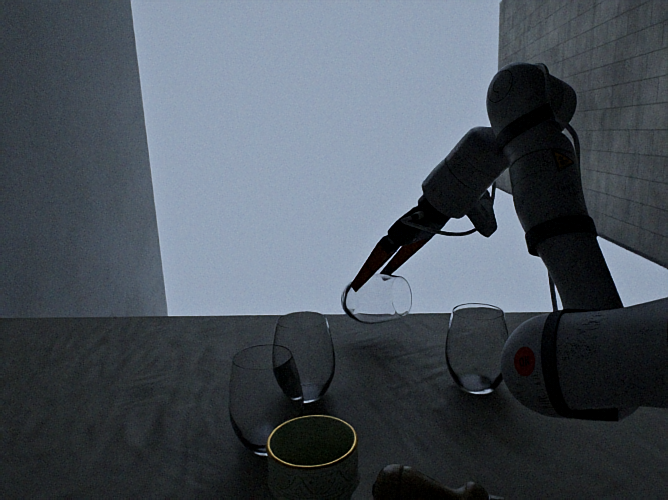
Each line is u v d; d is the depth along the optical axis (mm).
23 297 1485
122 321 991
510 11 8290
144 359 813
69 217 1713
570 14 5737
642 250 4274
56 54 1664
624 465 514
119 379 748
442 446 557
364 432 590
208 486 509
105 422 634
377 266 756
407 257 828
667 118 3860
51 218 1619
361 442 571
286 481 417
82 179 1793
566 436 566
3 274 1409
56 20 1668
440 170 676
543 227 517
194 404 668
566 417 432
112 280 1978
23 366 807
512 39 8206
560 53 6077
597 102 5084
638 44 4263
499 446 553
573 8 5646
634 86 4345
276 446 462
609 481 492
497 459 532
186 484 514
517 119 559
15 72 1473
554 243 518
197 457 557
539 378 439
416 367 746
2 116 1418
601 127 5006
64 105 1700
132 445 584
